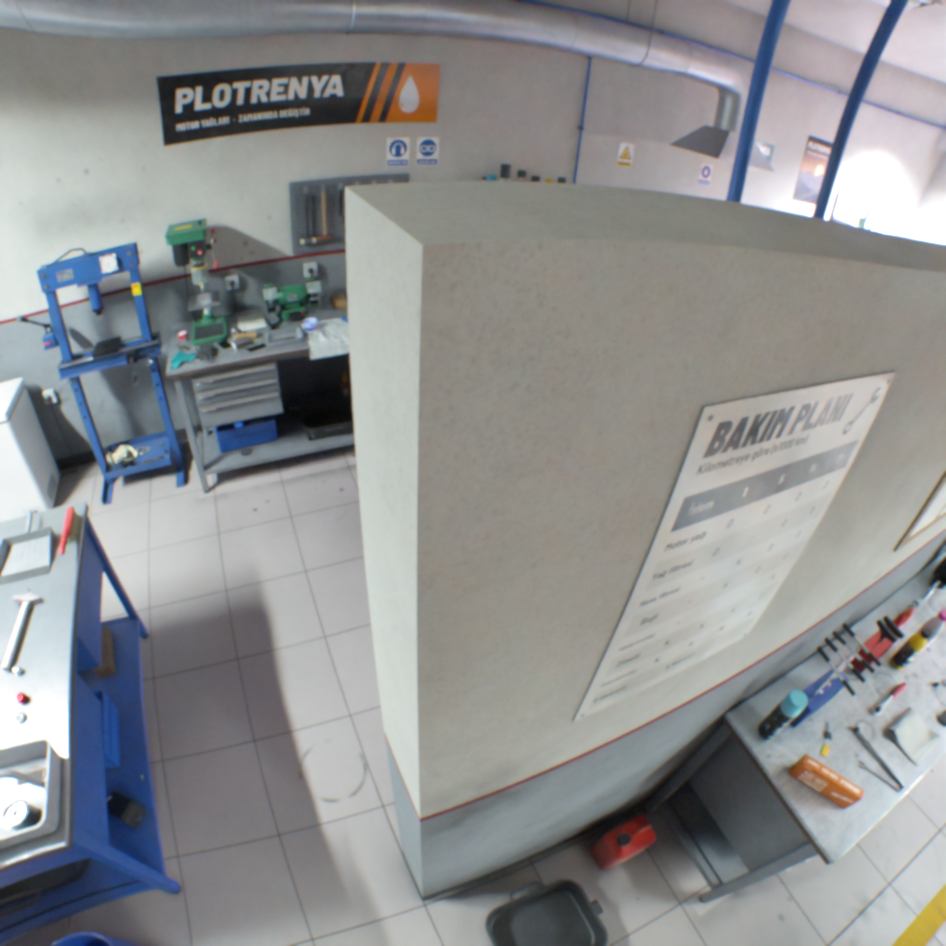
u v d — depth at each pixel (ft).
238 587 9.157
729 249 1.217
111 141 7.586
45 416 10.140
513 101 10.257
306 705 7.608
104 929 4.747
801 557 2.870
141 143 7.868
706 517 1.978
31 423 9.324
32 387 9.604
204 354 9.179
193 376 9.271
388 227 1.096
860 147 14.504
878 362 1.912
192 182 8.819
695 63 8.963
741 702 4.893
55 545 5.736
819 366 1.716
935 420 2.735
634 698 3.058
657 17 9.779
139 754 6.059
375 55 8.602
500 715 2.369
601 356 1.276
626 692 2.879
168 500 10.646
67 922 4.748
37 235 7.918
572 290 1.124
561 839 5.907
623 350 1.292
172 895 5.151
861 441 2.271
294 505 10.835
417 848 3.819
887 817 6.239
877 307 1.662
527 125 10.750
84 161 7.569
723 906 5.485
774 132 12.993
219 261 10.100
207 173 8.843
